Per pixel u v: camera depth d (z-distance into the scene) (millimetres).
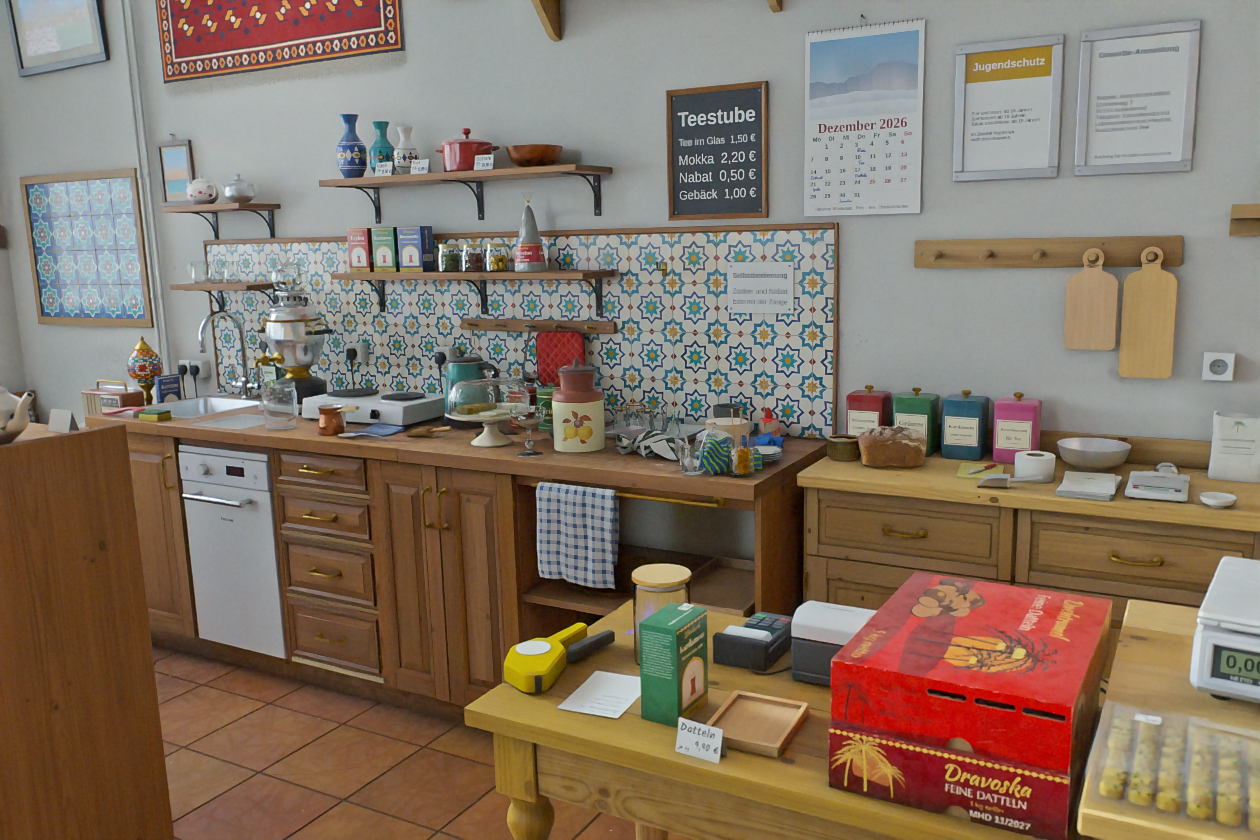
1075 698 1222
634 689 1681
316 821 2732
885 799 1335
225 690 3547
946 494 2451
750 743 1465
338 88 3725
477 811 2760
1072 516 2345
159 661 3809
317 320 3761
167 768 3028
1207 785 1046
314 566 3385
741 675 1725
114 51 4273
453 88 3482
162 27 4083
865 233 2889
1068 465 2639
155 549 3761
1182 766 1086
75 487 2051
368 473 3176
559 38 3242
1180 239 2500
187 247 4262
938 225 2790
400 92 3593
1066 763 1218
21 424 2013
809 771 1415
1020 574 2424
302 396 3743
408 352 3765
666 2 3059
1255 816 1002
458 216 3563
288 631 3515
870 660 1344
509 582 2977
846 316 2957
